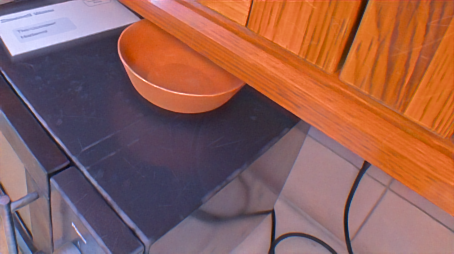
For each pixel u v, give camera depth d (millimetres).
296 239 581
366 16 185
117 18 644
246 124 446
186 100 411
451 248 439
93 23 625
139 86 441
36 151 394
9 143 449
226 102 479
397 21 173
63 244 390
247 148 413
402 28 172
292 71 250
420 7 163
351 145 226
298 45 221
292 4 218
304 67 239
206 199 355
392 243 504
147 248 314
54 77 502
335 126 231
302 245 571
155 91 419
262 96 493
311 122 246
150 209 341
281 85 257
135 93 485
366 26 186
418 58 168
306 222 609
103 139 415
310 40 214
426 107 169
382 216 509
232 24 279
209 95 402
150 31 540
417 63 169
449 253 442
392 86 181
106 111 453
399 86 178
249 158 400
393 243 502
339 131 230
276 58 259
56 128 423
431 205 451
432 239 457
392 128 203
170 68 528
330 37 203
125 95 481
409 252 485
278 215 621
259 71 269
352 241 557
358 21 200
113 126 432
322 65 211
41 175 383
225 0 257
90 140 411
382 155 209
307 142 592
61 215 368
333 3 198
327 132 238
